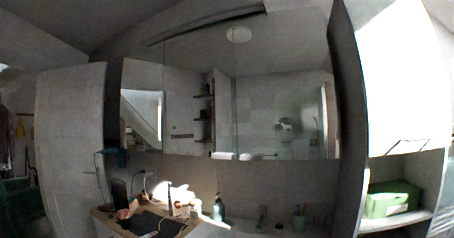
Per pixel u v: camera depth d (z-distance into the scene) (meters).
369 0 0.378
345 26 0.474
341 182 0.656
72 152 1.147
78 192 1.127
